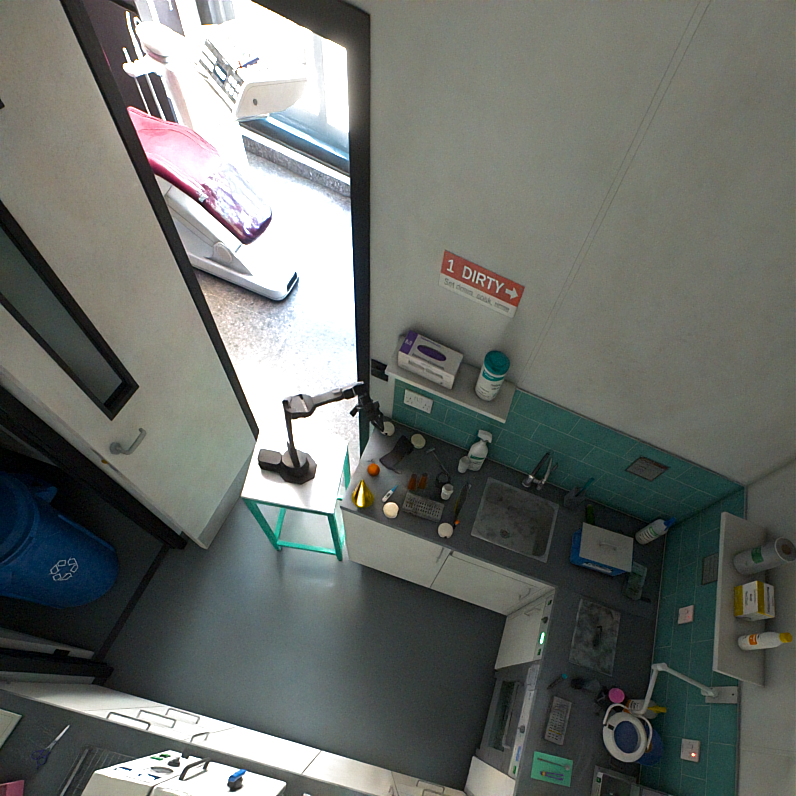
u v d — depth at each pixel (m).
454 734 2.516
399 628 2.631
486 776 2.059
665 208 0.977
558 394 1.573
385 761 2.384
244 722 2.280
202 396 1.931
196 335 1.747
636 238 1.047
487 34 0.811
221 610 2.422
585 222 1.047
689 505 1.944
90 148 1.111
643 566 2.037
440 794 1.869
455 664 2.645
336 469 2.030
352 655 2.516
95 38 1.073
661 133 0.866
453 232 1.157
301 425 2.897
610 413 1.585
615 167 0.936
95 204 1.175
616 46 0.779
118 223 1.257
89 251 1.206
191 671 2.294
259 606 2.477
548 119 0.896
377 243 1.246
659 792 1.440
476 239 1.157
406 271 1.300
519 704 1.954
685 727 1.598
